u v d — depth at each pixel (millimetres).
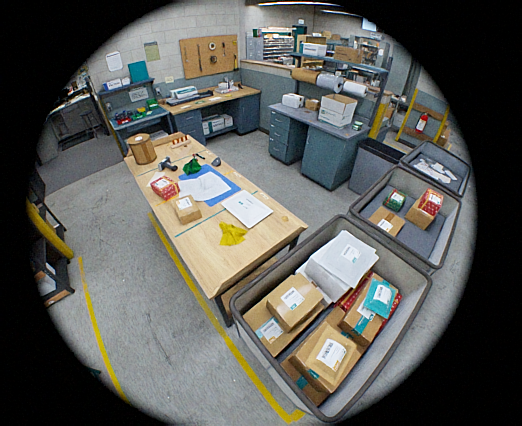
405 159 2014
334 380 700
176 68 3175
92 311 1735
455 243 2220
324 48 2328
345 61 2058
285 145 3121
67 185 3170
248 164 3459
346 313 1085
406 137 3948
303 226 1346
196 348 1565
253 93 3692
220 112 4245
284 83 3276
